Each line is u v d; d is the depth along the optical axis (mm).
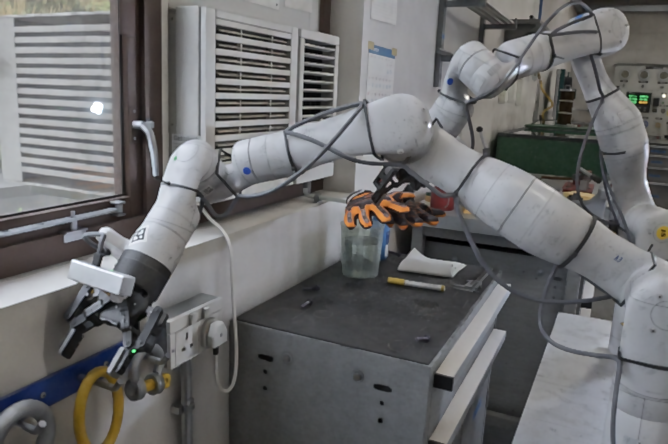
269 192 829
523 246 809
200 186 908
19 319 769
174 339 992
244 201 1398
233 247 1201
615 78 7505
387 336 1163
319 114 850
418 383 1059
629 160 1198
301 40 1391
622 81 7475
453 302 1373
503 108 3729
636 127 1177
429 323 1239
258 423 1233
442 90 1067
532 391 1121
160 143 1114
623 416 775
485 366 1425
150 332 783
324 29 1646
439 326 1225
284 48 1326
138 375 920
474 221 1946
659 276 734
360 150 835
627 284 802
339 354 1119
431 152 882
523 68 1041
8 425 712
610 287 816
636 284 756
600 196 1868
